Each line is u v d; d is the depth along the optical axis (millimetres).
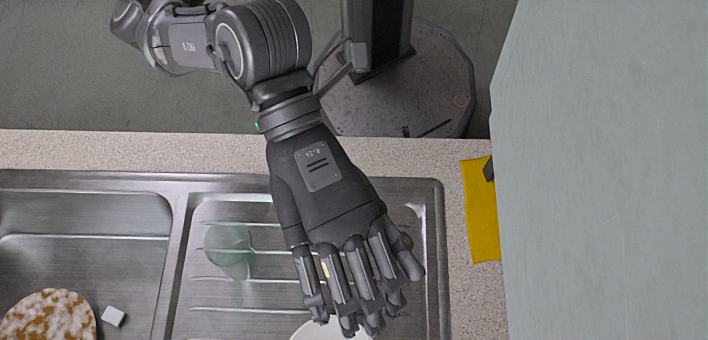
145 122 2025
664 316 121
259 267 850
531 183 223
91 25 2230
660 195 123
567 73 184
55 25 2230
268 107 486
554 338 192
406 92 1774
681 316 114
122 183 906
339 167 487
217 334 805
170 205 890
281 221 476
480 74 2122
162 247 1037
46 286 1004
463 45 2185
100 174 912
